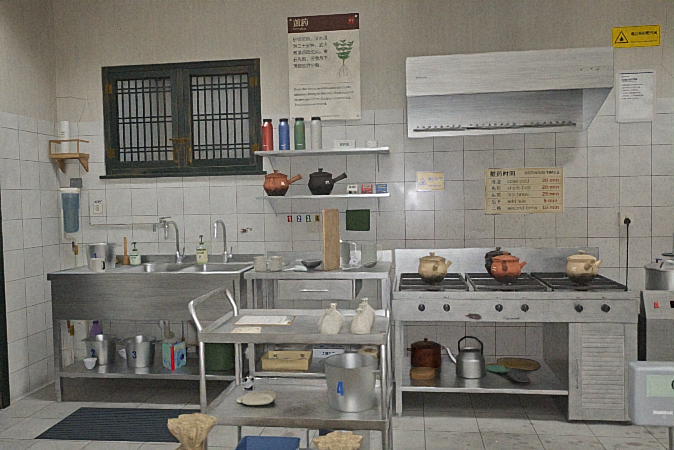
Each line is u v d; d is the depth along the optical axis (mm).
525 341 3924
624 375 3188
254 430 3253
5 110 3756
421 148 3959
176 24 4151
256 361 3936
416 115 3912
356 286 3578
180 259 4169
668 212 3766
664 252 3780
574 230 3849
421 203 3976
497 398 3683
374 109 3990
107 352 3922
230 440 3124
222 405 2244
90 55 4249
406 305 3327
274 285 4141
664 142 3750
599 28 3771
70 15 4256
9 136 3790
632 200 3792
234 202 4153
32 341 3986
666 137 3747
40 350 4070
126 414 3524
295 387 2441
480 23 3870
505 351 3945
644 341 3228
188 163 4190
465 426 3246
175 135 4198
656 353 3198
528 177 3867
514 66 3257
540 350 3913
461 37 3890
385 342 1981
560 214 3856
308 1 4017
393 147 3984
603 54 3191
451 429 3209
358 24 3950
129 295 3665
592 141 3809
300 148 3842
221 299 3585
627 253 3759
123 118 4251
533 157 3863
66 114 4295
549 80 3235
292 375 3567
